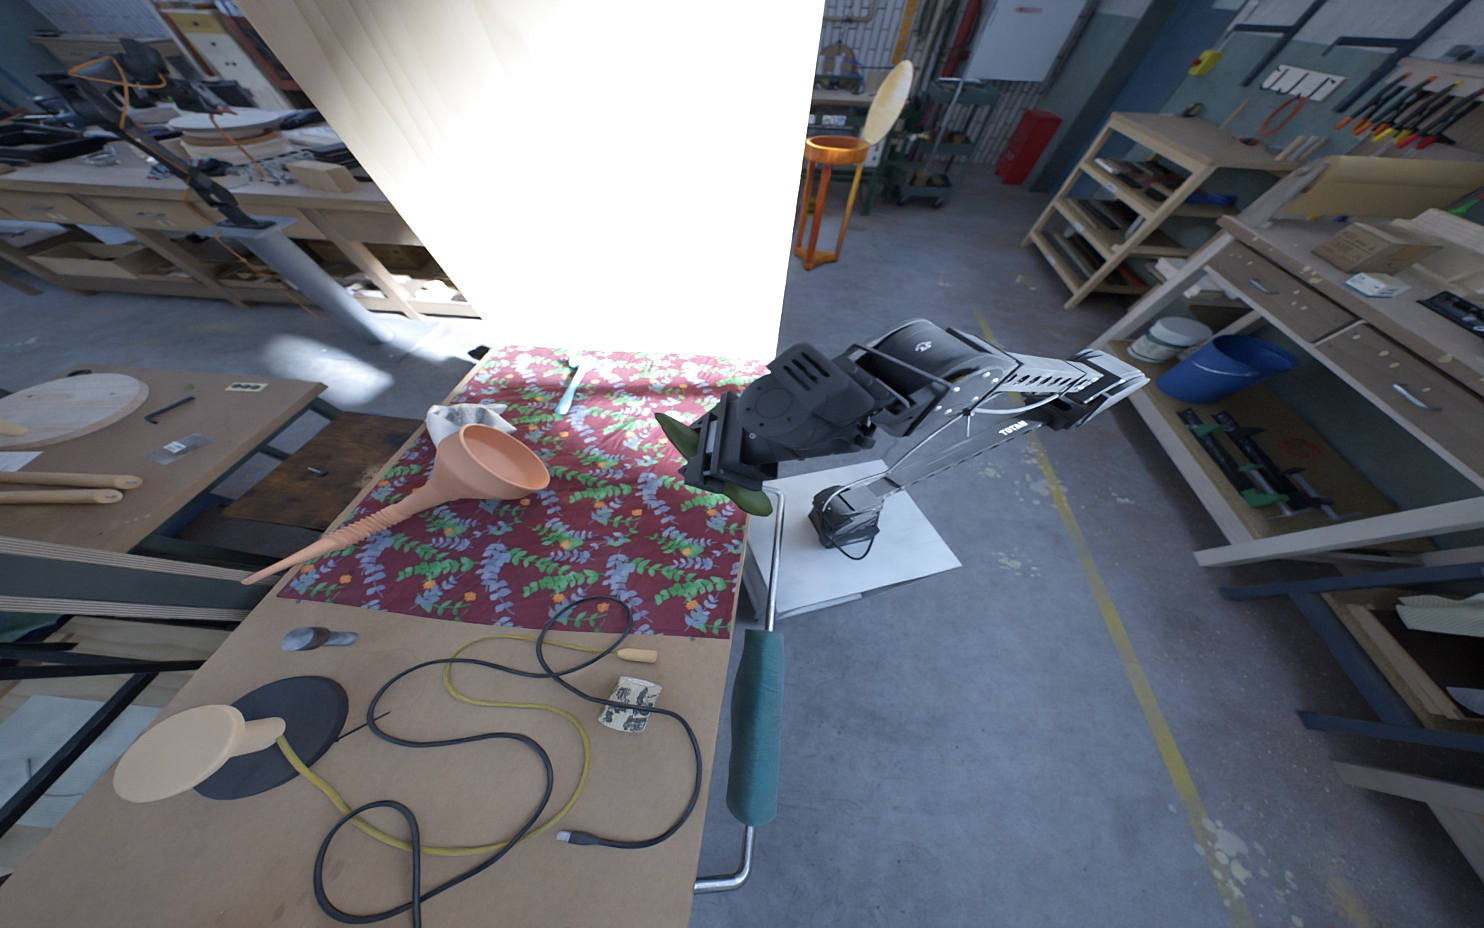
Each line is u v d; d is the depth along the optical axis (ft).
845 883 2.827
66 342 6.486
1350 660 3.317
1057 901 2.796
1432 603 2.843
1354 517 4.149
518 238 2.012
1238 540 4.159
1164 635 3.960
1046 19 10.374
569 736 1.353
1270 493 4.076
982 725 3.446
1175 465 5.372
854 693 3.577
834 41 11.457
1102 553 4.515
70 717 2.396
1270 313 4.148
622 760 1.315
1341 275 3.702
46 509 2.459
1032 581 4.285
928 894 2.803
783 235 1.873
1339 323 3.624
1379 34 5.019
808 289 8.139
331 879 1.130
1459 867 2.953
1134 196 6.658
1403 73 4.300
